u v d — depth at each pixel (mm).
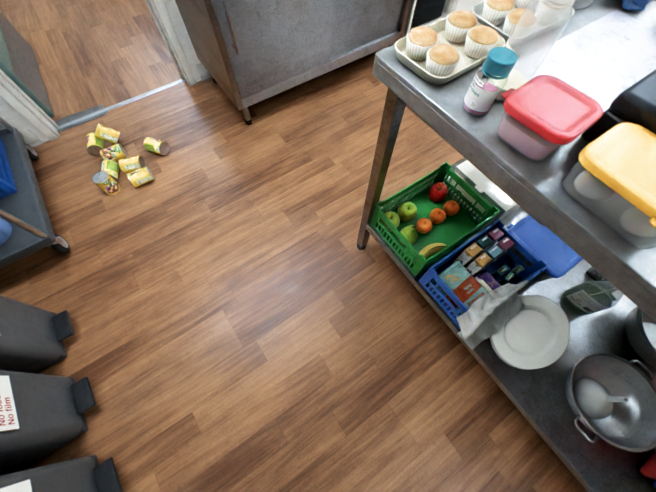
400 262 1119
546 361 939
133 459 1057
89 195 1545
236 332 1249
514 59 453
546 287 1079
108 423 1104
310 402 1138
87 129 1747
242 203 1529
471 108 523
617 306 1050
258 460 1058
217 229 1462
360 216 1498
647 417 838
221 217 1492
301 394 1149
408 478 1037
